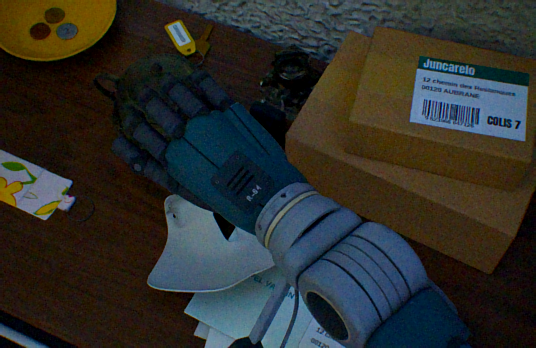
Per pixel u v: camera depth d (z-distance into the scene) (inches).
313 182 30.60
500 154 25.76
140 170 24.46
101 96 34.03
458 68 27.53
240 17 36.32
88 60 35.06
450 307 21.65
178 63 29.94
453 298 29.18
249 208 22.61
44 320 28.83
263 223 22.23
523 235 30.51
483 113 26.54
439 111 26.59
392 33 28.41
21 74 34.67
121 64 34.94
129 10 36.59
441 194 27.43
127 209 31.17
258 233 22.52
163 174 24.21
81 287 29.46
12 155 32.37
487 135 26.12
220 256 29.48
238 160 22.77
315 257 21.58
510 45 30.24
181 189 23.91
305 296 21.65
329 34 34.49
